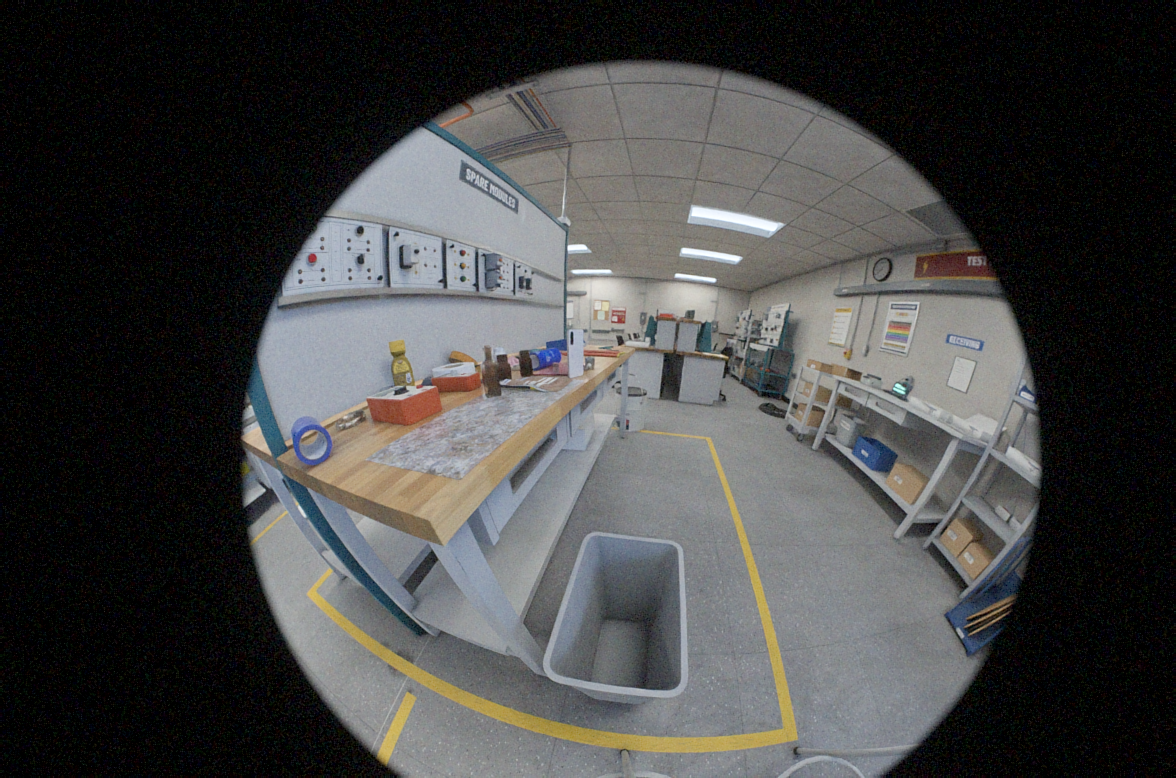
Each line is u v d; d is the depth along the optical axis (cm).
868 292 207.9
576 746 47.8
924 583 93.4
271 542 62.5
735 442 252.0
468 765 34.1
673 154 120.4
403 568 70.8
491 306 99.2
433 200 45.8
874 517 151.8
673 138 100.7
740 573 112.8
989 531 82.1
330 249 22.5
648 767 43.7
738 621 90.4
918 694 44.2
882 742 34.8
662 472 190.5
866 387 169.0
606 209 231.7
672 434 255.9
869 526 142.8
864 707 49.3
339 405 40.4
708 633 86.0
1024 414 55.4
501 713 52.1
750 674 70.3
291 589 51.3
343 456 27.8
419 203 41.6
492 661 67.0
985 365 86.9
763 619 90.5
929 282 119.1
